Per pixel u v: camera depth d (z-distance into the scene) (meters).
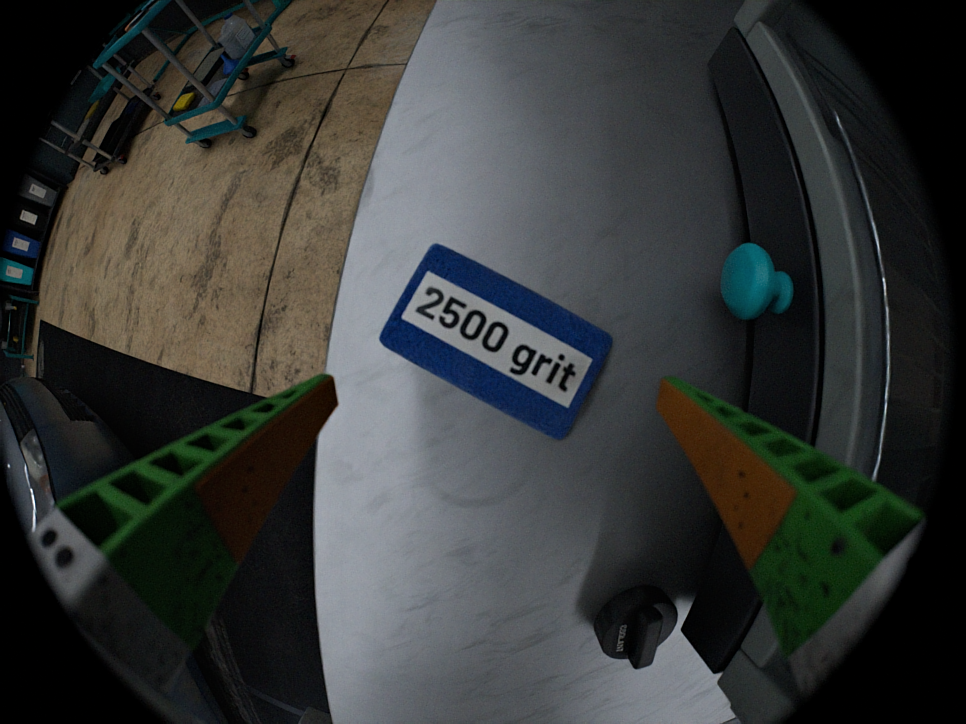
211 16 1.316
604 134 0.163
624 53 0.168
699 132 0.161
